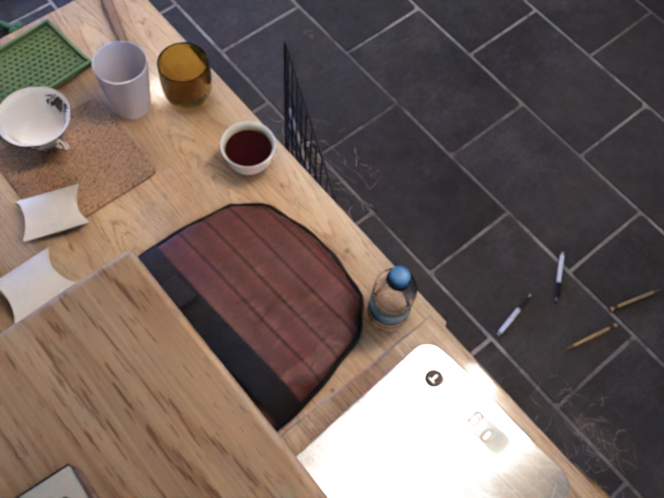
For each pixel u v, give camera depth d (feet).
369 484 2.374
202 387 0.803
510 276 5.977
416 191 6.257
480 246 6.074
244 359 3.385
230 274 3.579
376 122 6.525
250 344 3.448
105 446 0.771
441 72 6.791
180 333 0.826
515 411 2.560
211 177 3.874
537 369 5.666
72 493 0.695
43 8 6.837
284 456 0.778
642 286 6.007
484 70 6.830
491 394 2.580
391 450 2.423
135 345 0.818
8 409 0.781
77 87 4.060
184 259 3.606
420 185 6.282
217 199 3.823
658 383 5.678
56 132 3.881
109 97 3.821
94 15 4.272
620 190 6.374
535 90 6.766
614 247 6.140
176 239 3.657
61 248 3.661
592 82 6.843
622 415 5.556
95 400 0.790
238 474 0.767
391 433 2.446
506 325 5.760
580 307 5.902
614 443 5.466
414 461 2.412
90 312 0.831
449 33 6.986
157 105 4.041
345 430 2.441
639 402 5.607
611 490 5.324
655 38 7.106
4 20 6.755
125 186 3.813
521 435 2.467
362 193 6.220
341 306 3.543
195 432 0.783
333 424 2.447
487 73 6.817
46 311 0.828
